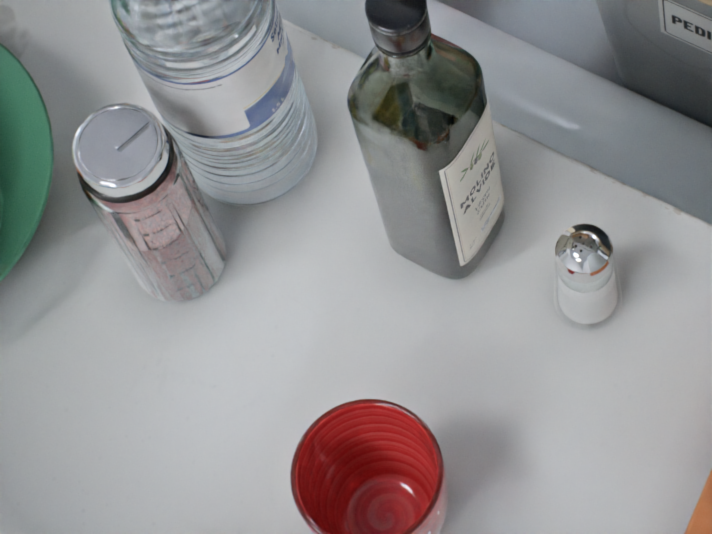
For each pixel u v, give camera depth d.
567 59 1.966
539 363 1.244
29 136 1.282
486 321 1.258
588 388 1.234
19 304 1.294
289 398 1.251
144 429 1.252
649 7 1.725
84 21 1.375
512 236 1.280
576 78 1.791
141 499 1.233
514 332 1.254
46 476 1.245
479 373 1.245
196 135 1.210
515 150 1.304
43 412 1.263
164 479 1.237
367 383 1.250
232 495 1.229
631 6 1.744
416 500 1.208
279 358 1.262
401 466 1.207
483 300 1.264
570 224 1.279
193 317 1.279
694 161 1.740
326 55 1.346
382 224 1.292
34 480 1.245
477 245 1.242
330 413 1.138
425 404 1.240
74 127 1.343
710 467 1.207
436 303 1.267
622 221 1.277
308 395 1.250
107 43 1.367
